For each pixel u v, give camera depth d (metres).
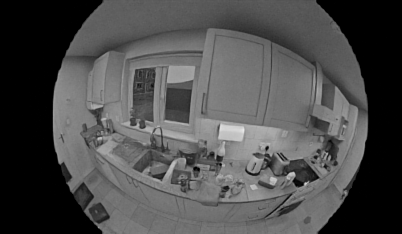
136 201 0.904
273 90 0.658
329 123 0.668
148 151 1.068
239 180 0.669
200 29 0.830
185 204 0.720
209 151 1.172
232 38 0.581
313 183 0.588
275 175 0.864
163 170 0.943
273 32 0.592
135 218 0.589
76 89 0.506
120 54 0.819
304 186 0.588
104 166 0.774
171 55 0.991
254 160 0.898
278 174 0.840
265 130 1.063
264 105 0.685
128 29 0.544
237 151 1.150
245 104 0.702
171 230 0.638
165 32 0.844
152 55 1.011
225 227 0.797
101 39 0.414
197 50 0.909
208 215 0.777
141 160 0.909
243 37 0.565
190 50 0.915
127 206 0.718
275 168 0.884
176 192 0.631
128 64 1.039
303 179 0.679
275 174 0.858
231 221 0.824
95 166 0.918
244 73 0.647
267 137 1.083
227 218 0.783
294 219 0.563
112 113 1.163
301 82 0.614
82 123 0.771
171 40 0.877
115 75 0.876
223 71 0.655
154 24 0.626
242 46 0.593
